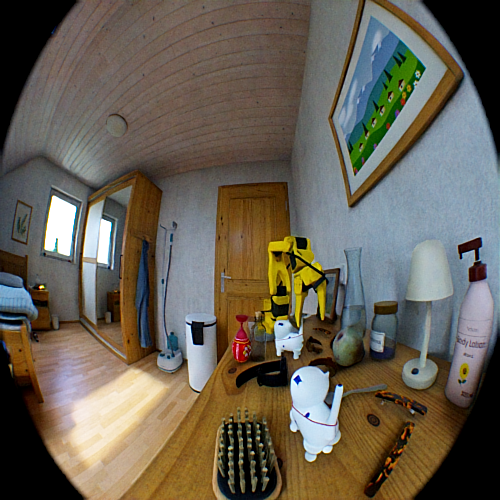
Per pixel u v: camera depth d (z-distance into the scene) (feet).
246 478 0.195
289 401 0.595
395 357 0.598
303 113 3.665
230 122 4.750
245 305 5.885
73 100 1.395
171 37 1.757
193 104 3.871
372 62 0.649
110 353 4.189
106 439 0.894
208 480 0.194
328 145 2.382
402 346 0.660
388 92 0.630
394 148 0.767
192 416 0.469
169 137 4.996
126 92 2.602
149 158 5.830
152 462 0.183
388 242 1.072
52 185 2.899
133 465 0.806
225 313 5.923
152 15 1.017
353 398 0.474
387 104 0.703
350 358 0.712
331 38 1.162
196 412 0.499
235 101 3.956
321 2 0.824
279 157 6.496
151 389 3.425
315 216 3.580
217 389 0.700
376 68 0.639
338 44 1.080
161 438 1.848
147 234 6.260
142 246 5.639
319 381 0.400
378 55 0.523
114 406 1.941
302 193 4.833
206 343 4.383
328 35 1.193
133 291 5.158
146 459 1.123
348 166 1.722
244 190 6.587
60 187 3.585
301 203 5.061
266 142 5.683
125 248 4.822
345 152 1.742
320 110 2.439
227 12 1.505
